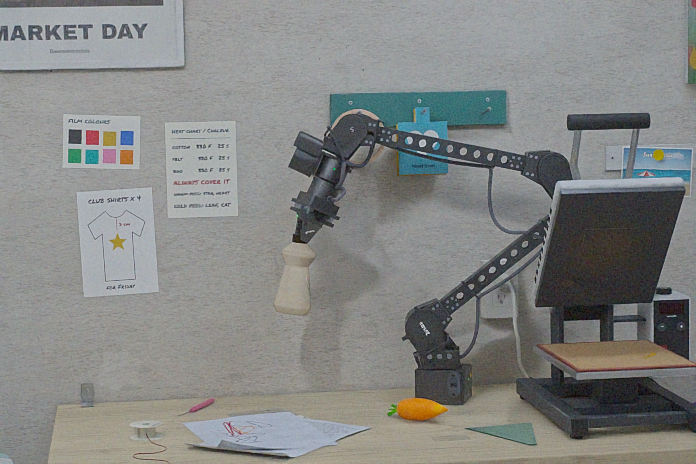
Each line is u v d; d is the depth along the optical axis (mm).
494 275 3220
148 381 3319
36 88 3236
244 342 3340
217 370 3337
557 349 3094
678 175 3429
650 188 2954
